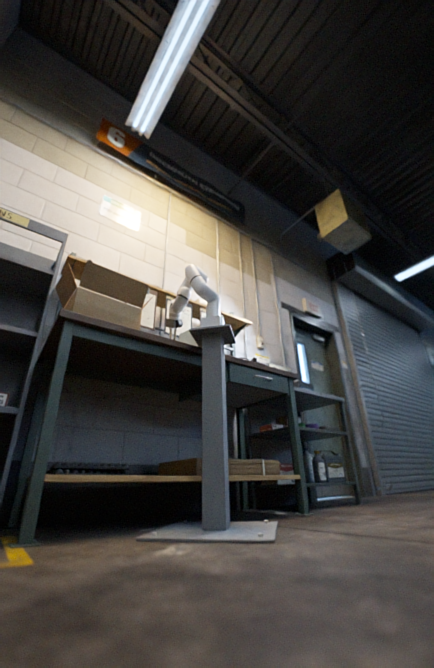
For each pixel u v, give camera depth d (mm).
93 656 341
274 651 347
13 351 1697
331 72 3132
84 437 1803
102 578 636
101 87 3074
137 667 320
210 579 623
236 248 3470
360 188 4339
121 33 2811
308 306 3881
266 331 3248
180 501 2015
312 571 659
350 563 709
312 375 3740
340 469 2427
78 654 345
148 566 730
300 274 4173
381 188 4440
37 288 1821
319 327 3952
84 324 1368
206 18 2067
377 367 4503
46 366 1724
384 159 4008
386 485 3495
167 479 1349
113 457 1862
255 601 500
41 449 1100
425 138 3749
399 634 373
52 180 2315
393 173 4191
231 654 343
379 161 4052
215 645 364
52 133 2473
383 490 3382
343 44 2918
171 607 482
